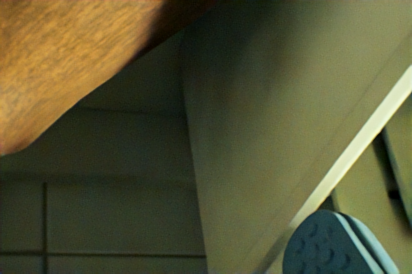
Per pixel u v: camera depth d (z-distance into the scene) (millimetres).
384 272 128
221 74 429
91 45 279
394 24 255
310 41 317
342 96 287
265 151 359
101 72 299
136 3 273
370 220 504
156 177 552
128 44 290
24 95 282
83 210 539
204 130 454
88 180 540
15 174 521
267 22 365
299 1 330
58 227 525
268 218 351
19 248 507
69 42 274
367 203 511
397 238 501
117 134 561
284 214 331
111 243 531
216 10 444
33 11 264
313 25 315
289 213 326
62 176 531
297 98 327
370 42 269
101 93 556
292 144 330
